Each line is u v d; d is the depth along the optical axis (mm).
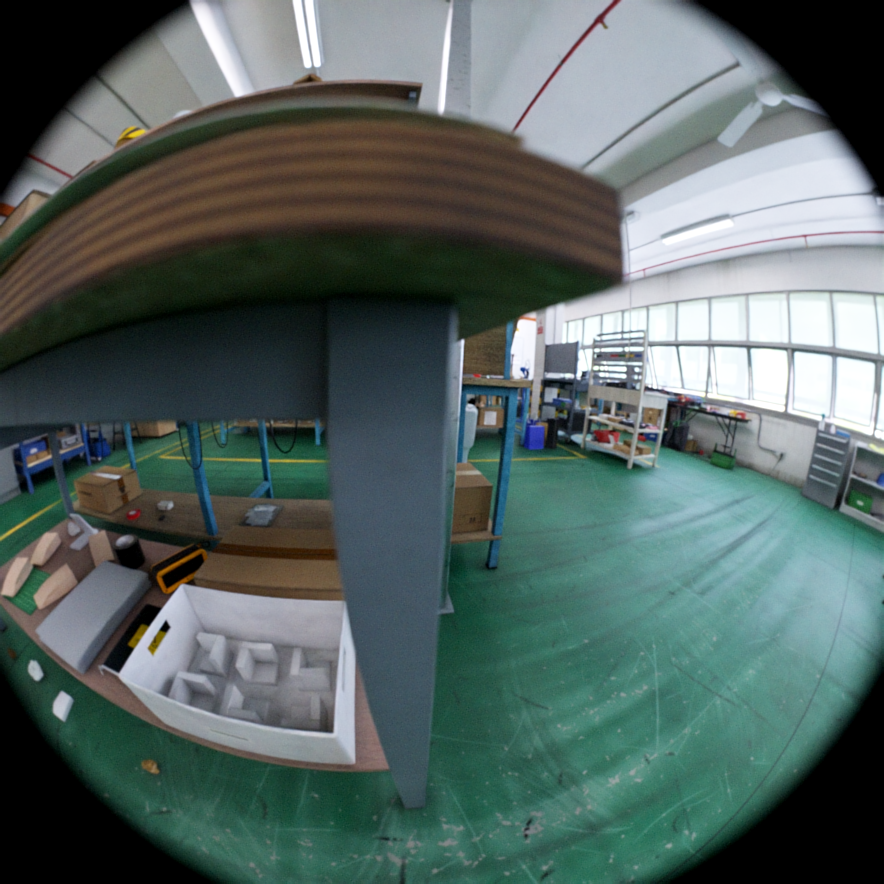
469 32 397
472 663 686
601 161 1747
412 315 81
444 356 85
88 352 57
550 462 2763
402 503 93
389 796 281
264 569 553
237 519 1041
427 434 90
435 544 99
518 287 64
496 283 63
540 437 3289
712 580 871
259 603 457
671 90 569
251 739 213
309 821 176
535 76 928
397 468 90
